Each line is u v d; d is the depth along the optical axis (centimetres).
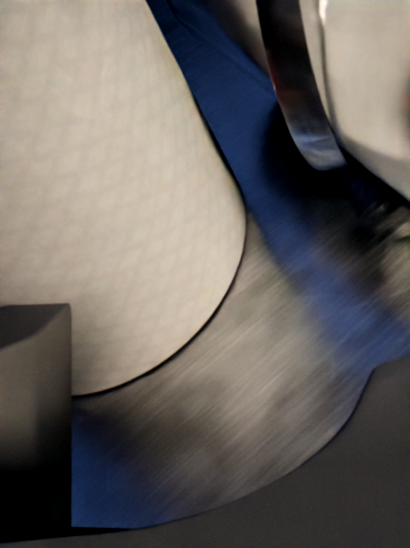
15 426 12.8
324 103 26.6
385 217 33.3
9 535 8.6
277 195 35.1
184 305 30.2
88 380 29.9
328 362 29.7
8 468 12.7
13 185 22.4
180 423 29.3
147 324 29.1
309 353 30.1
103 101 23.6
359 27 24.0
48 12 21.1
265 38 25.4
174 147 27.5
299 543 8.0
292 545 7.9
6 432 12.6
